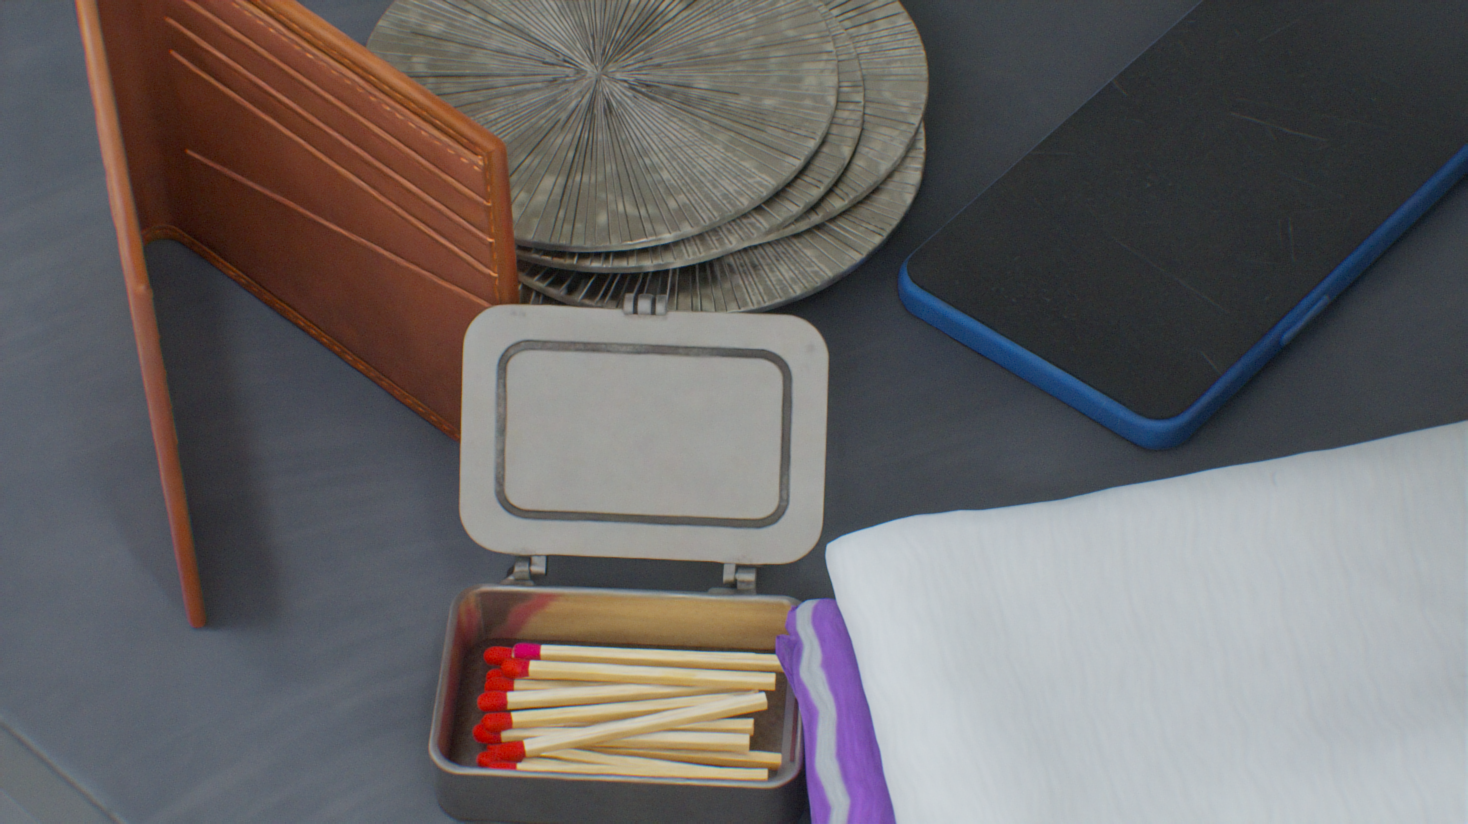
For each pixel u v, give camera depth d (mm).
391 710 839
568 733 819
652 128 916
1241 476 830
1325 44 948
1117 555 823
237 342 907
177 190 916
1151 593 821
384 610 856
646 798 809
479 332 834
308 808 823
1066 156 926
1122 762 797
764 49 931
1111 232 910
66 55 969
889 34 943
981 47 963
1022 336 890
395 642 851
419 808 823
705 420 833
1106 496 830
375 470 882
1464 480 829
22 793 854
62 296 918
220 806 824
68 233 931
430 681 844
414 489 878
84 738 836
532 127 917
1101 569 822
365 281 875
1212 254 905
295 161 868
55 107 957
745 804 808
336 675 845
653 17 939
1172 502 826
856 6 949
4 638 854
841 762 801
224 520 874
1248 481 829
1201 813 789
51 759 834
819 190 906
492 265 833
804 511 834
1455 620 816
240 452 886
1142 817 787
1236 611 819
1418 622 817
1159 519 825
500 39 936
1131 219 912
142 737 836
